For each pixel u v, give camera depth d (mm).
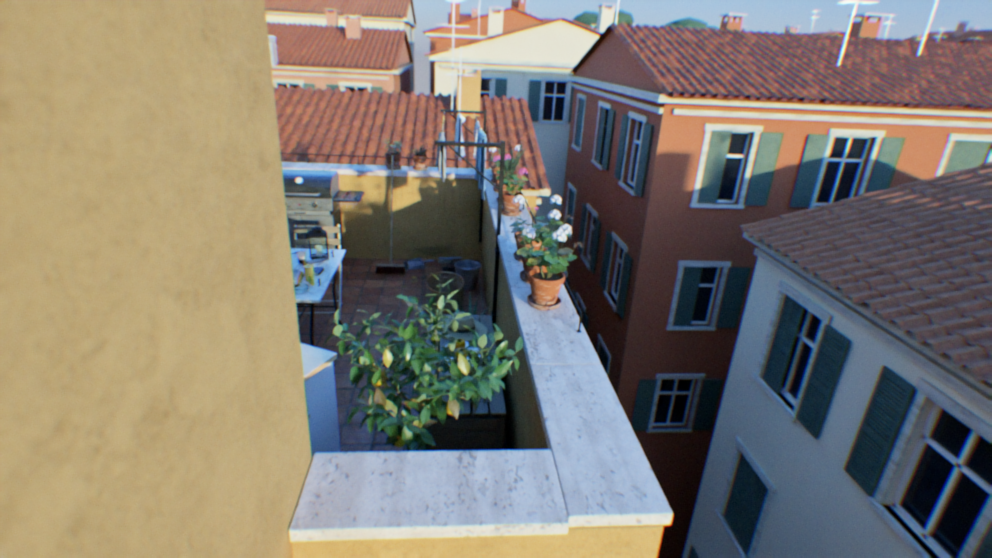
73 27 644
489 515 1640
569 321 2859
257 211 1273
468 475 1789
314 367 2609
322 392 2715
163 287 856
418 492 1710
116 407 739
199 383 987
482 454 1885
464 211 6330
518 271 3476
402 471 1791
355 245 6391
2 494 551
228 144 1100
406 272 6114
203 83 985
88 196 675
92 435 690
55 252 620
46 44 602
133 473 782
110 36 714
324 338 4661
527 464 1850
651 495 1747
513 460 1865
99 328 700
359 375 2266
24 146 572
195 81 954
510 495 1718
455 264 5752
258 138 1273
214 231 1040
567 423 2067
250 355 1242
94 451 694
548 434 2004
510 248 3875
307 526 1570
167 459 877
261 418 1323
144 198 799
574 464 1862
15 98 560
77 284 657
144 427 809
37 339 595
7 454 556
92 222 683
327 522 1587
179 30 895
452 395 2021
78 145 655
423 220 6335
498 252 4165
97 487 701
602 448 1945
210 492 1041
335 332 2124
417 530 1592
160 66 838
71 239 646
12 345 561
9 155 553
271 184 1371
